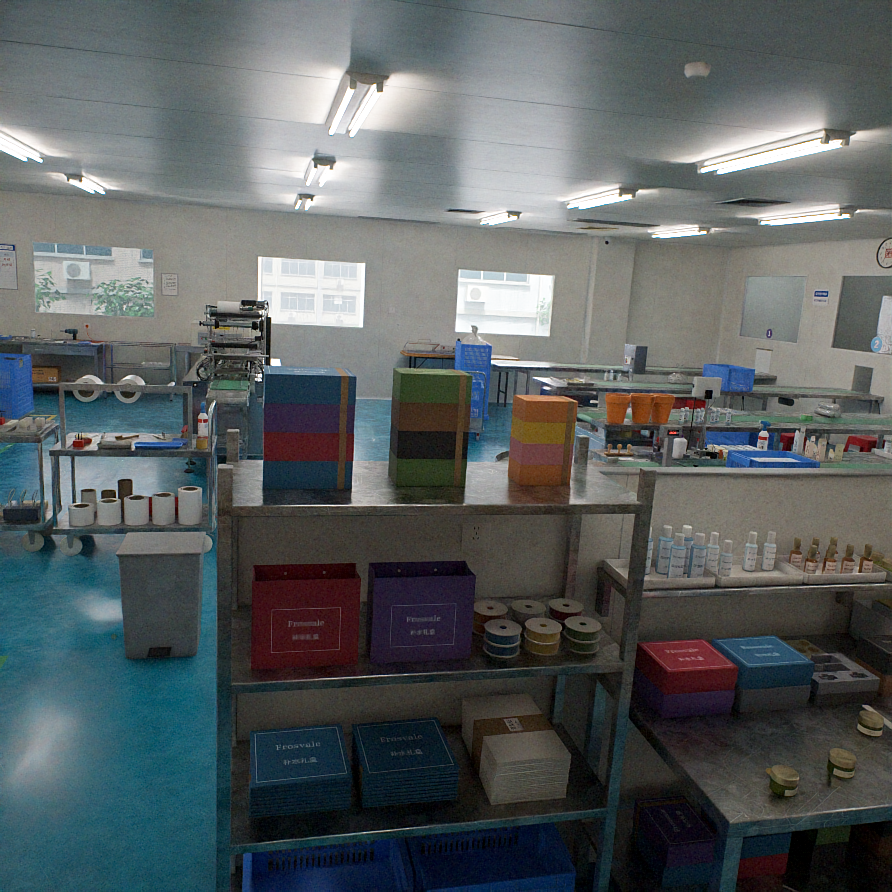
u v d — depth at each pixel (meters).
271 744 2.003
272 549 2.082
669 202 7.583
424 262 12.009
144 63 3.603
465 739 2.199
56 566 4.723
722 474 2.328
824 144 4.484
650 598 2.370
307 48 3.214
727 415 6.744
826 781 1.742
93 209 10.865
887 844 2.308
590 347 12.683
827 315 10.809
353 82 3.544
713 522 2.363
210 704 3.315
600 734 2.336
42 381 10.760
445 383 1.802
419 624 1.810
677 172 5.775
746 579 2.209
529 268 12.387
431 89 3.765
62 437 4.721
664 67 3.181
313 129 4.953
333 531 2.109
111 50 3.419
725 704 1.994
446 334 12.315
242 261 11.431
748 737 1.900
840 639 2.497
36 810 2.612
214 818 2.624
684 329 13.187
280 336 11.768
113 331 11.245
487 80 3.541
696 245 12.915
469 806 1.937
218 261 11.359
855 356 10.286
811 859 2.257
